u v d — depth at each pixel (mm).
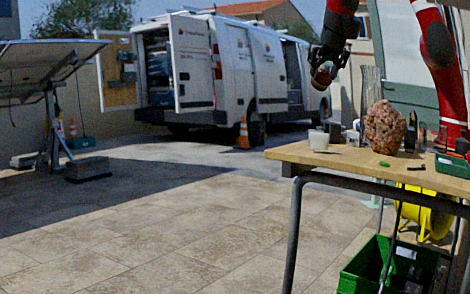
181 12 5344
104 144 6605
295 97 6722
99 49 3957
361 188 656
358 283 874
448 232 1802
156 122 6571
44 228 2790
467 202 1308
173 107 6099
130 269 2042
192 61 4925
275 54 5903
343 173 3577
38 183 4186
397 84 2409
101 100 6165
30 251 2409
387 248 1072
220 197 3111
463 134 592
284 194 3032
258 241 2186
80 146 6335
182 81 4881
